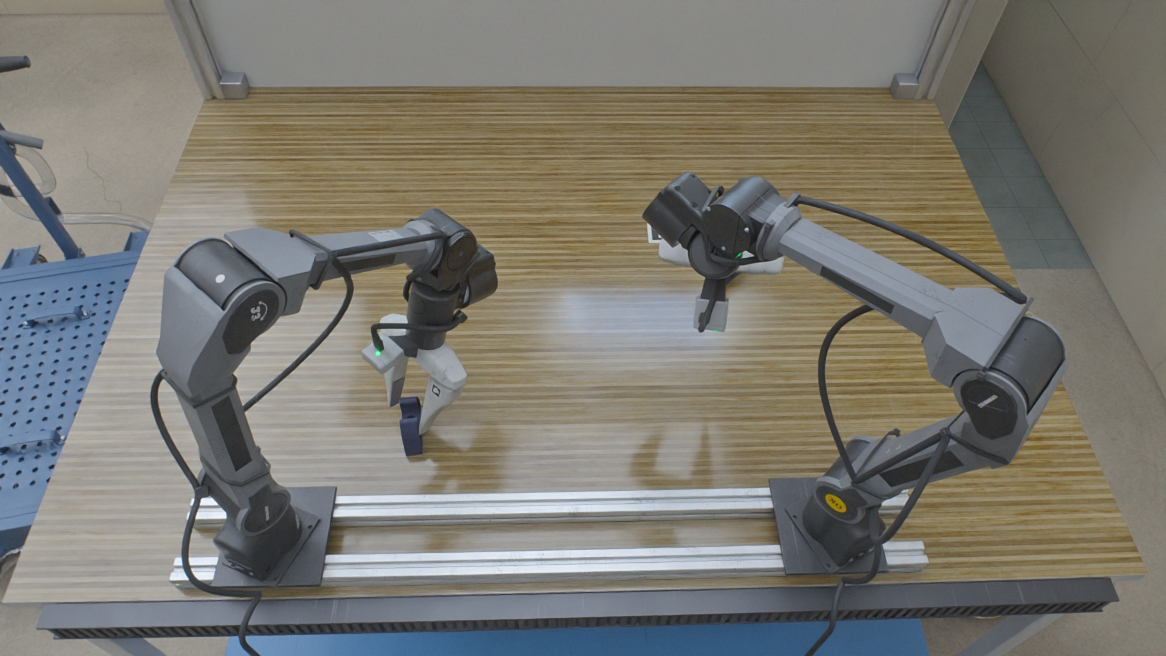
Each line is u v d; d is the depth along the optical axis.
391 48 1.516
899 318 0.697
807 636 1.636
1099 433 2.207
